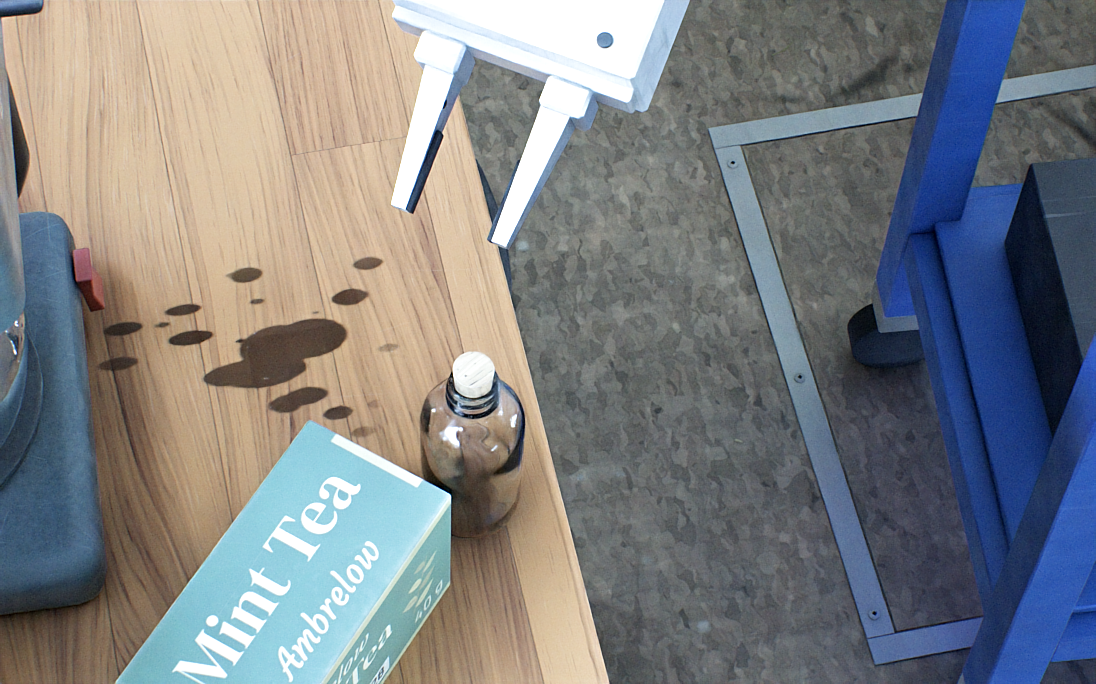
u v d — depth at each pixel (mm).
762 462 2130
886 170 2277
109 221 1148
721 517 2103
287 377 1111
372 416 1104
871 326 2124
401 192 1022
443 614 1059
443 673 1046
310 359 1117
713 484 2118
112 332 1120
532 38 996
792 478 2123
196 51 1196
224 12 1208
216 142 1172
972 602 2072
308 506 998
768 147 2285
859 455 2135
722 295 2209
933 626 2061
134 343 1118
